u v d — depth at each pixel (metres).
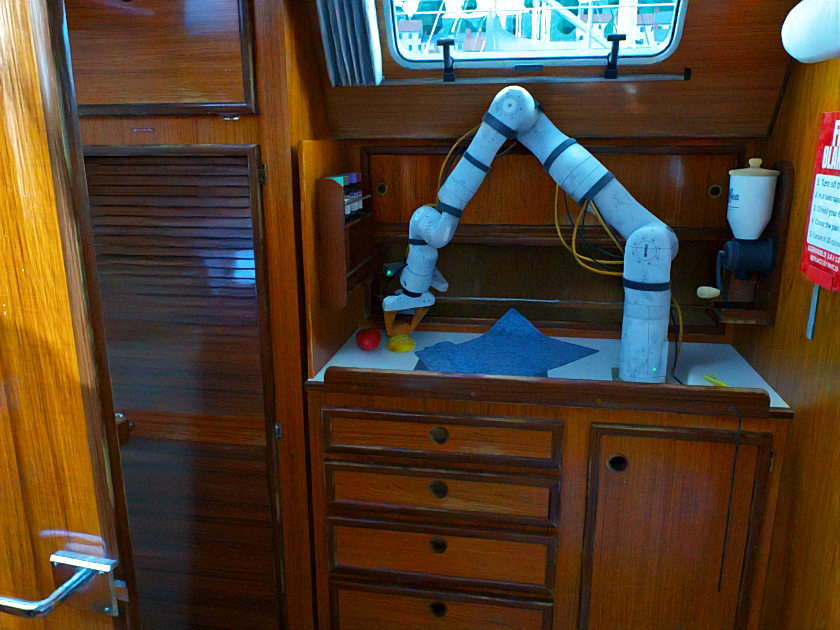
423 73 1.560
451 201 1.536
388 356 1.685
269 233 1.473
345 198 1.572
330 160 1.596
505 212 1.792
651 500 1.444
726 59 1.441
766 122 1.528
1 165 0.627
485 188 1.785
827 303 1.213
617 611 1.524
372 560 1.598
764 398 1.344
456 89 1.577
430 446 1.499
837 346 1.168
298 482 1.618
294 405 1.568
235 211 1.464
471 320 1.850
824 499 1.195
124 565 0.714
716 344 1.767
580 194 1.441
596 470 1.441
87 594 0.712
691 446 1.400
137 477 1.684
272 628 1.722
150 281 1.537
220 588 1.723
